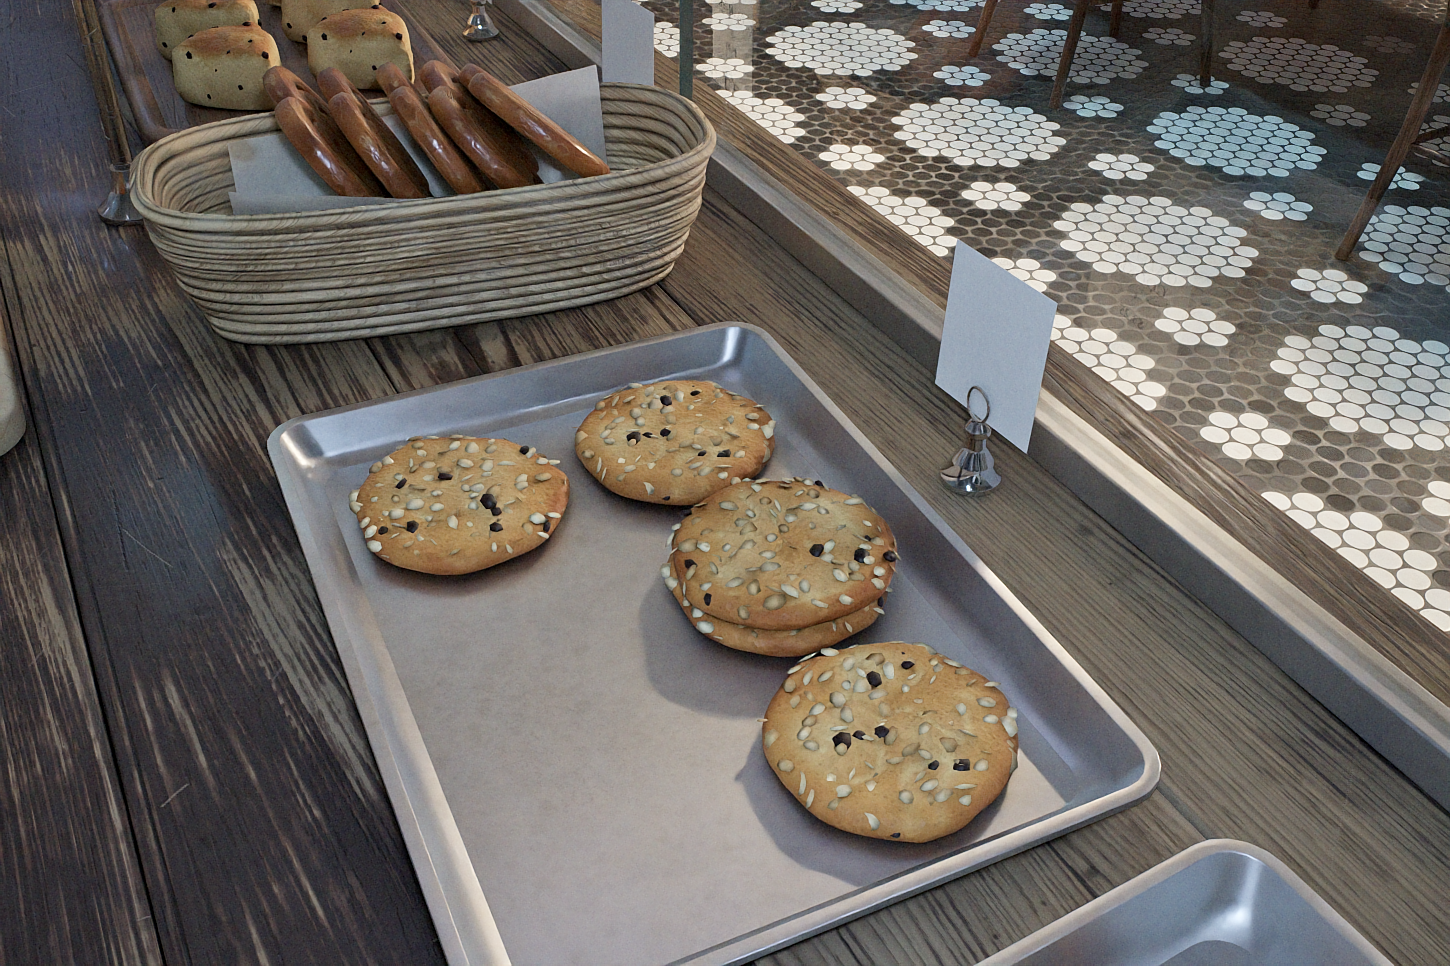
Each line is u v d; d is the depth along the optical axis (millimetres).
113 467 637
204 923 445
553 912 449
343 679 533
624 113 803
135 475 633
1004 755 491
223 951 437
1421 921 455
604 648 547
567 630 554
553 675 534
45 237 814
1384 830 484
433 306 723
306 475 626
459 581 577
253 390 690
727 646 543
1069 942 424
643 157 809
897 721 500
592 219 714
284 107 667
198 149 739
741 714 520
